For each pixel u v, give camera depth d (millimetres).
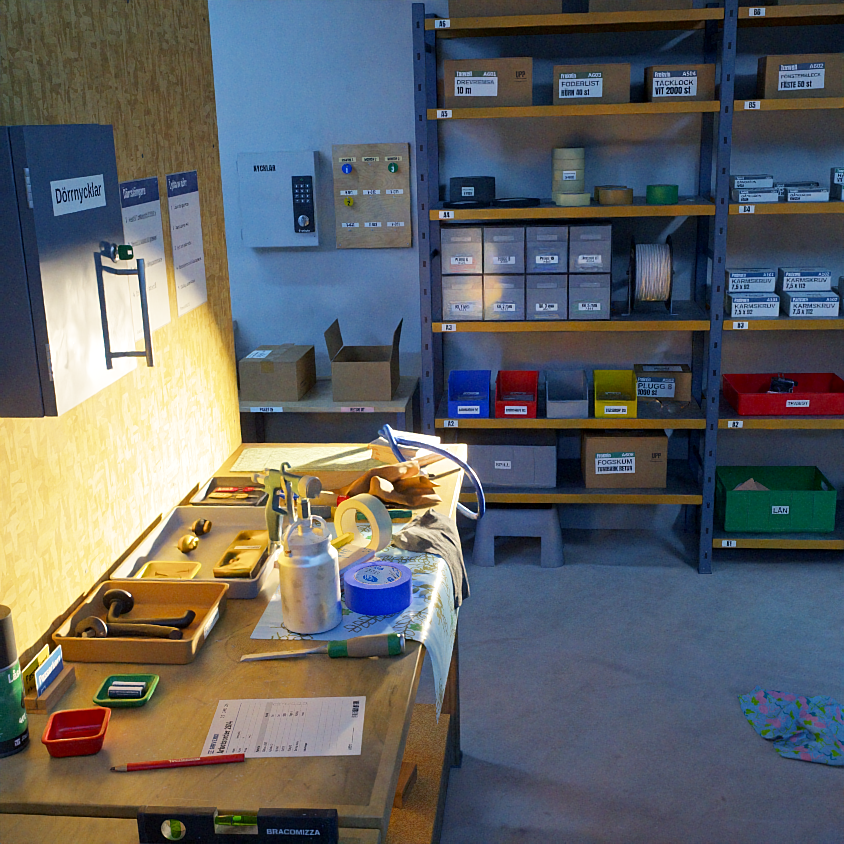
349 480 2490
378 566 1887
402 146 4184
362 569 1876
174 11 2283
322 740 1450
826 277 3926
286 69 4165
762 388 4213
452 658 2823
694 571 4098
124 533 2013
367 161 4213
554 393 4201
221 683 1607
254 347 4482
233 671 1641
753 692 3208
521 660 3468
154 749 1442
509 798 2772
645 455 4057
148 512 2137
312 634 1748
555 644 3566
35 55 1655
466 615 3791
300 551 1716
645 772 2864
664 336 4296
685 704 3185
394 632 1740
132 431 2052
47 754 1438
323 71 4153
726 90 3606
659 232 4189
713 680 3314
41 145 1412
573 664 3434
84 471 1836
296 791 1343
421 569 1977
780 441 4364
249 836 1241
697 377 4285
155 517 2176
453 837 2628
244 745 1444
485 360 4397
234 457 2684
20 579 1610
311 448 2725
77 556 1809
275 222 4234
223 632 1767
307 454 2678
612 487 4098
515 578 4081
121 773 1391
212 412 2553
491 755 2960
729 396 4092
